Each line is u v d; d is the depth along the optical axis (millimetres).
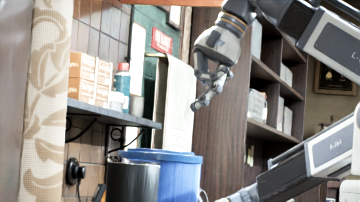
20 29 1053
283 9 1918
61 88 1135
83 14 2915
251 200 2620
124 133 3323
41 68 1120
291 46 5667
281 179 2466
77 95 2605
